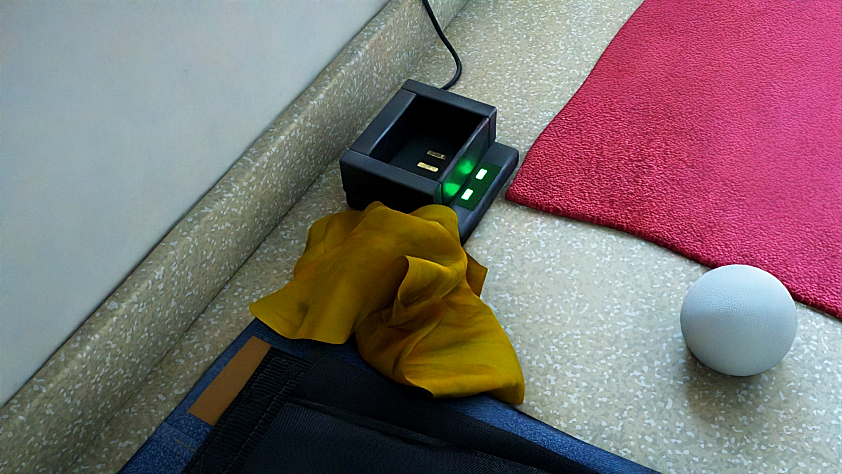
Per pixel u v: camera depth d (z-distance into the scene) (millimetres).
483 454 475
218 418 517
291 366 511
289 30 620
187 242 567
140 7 482
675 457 530
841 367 565
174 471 500
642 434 540
